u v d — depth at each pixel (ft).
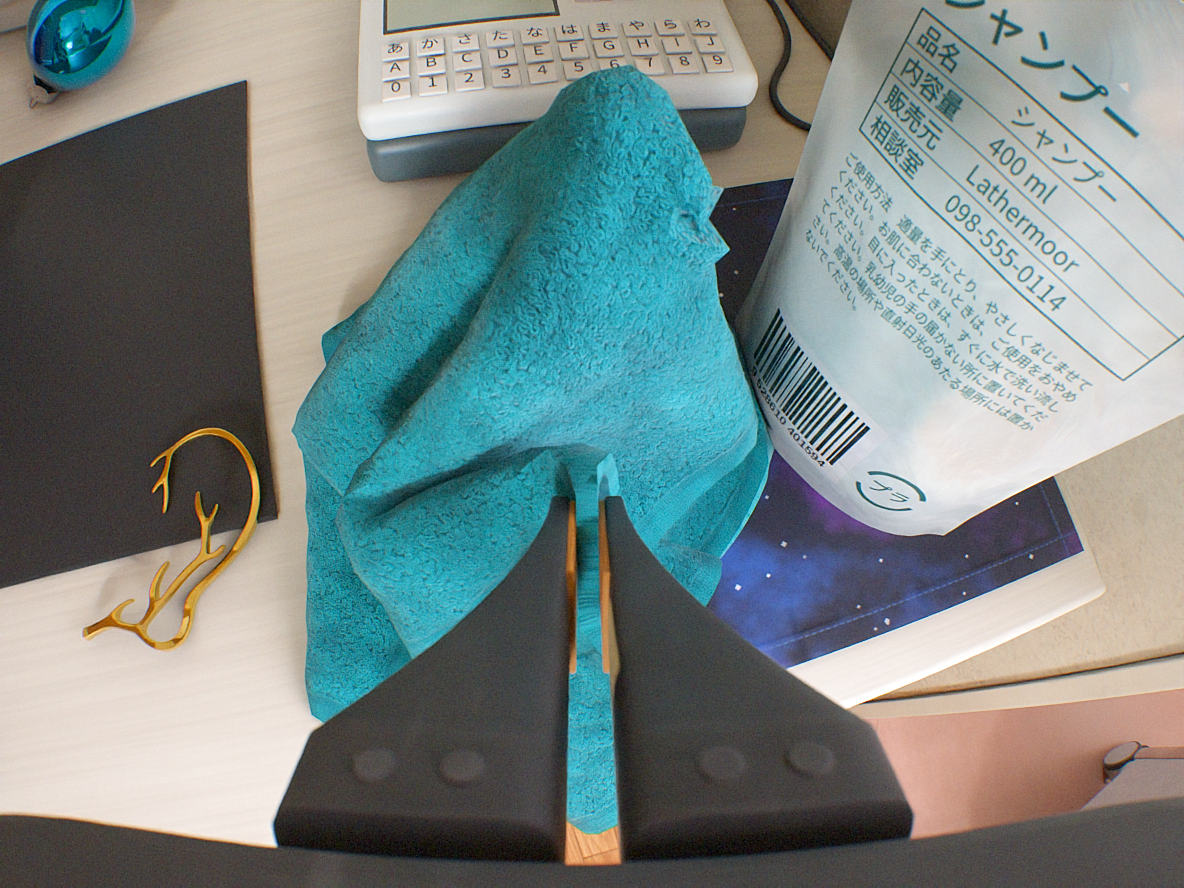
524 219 0.453
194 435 0.858
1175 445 0.858
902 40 0.495
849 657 0.834
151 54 1.141
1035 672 1.264
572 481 0.446
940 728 3.456
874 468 0.753
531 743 0.234
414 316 0.545
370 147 0.957
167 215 0.995
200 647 0.786
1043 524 0.901
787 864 0.174
